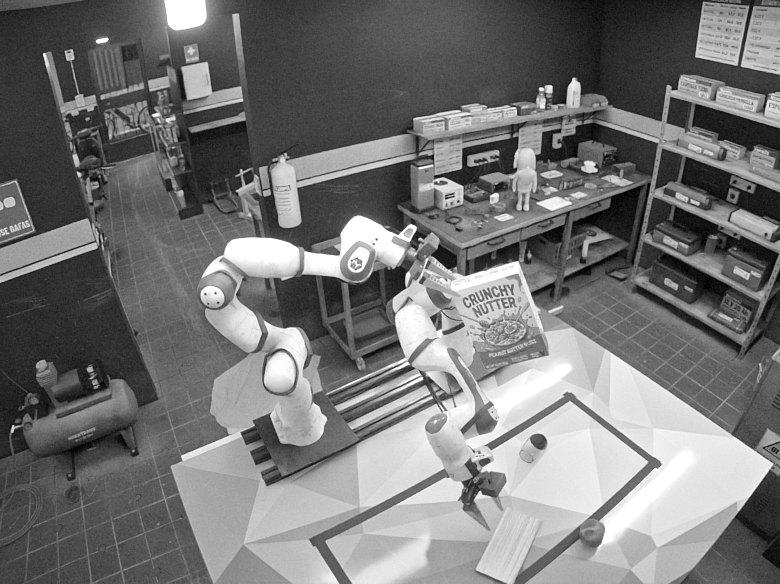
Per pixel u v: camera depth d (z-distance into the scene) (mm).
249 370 3191
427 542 1347
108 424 2384
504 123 3187
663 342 3280
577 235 3848
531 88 3518
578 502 1426
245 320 1389
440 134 2949
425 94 3057
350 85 2755
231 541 1343
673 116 3387
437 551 1320
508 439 1669
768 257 3054
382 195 3242
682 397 2815
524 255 3997
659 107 3465
